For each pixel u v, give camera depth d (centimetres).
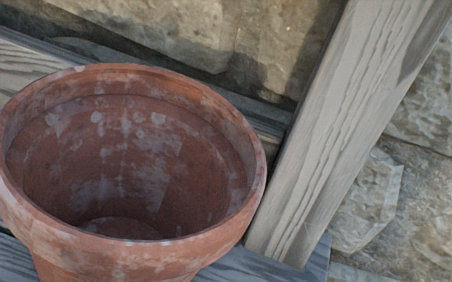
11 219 24.2
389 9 26.2
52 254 23.7
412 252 45.9
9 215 24.2
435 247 44.0
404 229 44.6
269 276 38.7
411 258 46.3
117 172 36.8
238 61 39.4
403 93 28.7
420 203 42.5
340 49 28.2
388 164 40.0
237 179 31.1
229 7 36.1
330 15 34.4
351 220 44.3
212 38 37.5
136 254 22.9
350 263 48.9
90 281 26.4
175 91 34.1
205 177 34.1
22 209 23.1
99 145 35.0
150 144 35.7
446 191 41.1
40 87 29.8
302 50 36.4
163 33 38.6
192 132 34.2
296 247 38.5
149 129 35.2
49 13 41.8
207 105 33.6
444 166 39.8
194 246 23.8
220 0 35.5
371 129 30.6
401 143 39.6
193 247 23.8
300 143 32.7
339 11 30.1
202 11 36.4
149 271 23.9
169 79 33.7
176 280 28.2
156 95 34.6
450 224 42.3
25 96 28.8
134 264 23.3
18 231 24.3
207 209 33.6
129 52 41.8
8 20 43.4
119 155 36.0
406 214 43.6
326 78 29.5
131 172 36.9
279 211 36.8
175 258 23.7
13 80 40.4
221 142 33.3
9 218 24.4
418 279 47.6
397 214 43.8
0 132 26.2
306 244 38.0
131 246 22.8
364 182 41.5
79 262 23.4
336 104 30.3
